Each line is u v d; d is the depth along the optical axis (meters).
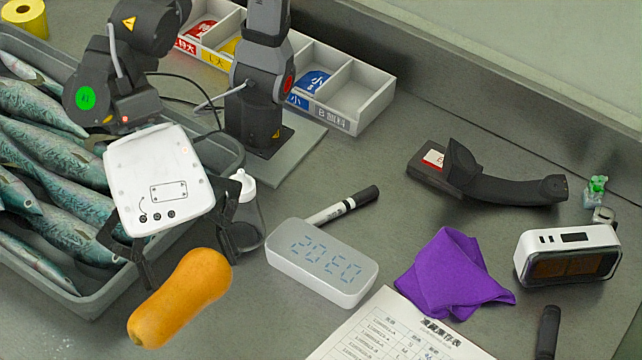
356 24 1.529
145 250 1.185
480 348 1.200
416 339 1.204
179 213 0.958
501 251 1.326
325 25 1.571
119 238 1.256
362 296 1.242
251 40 1.294
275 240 1.263
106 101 0.890
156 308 0.910
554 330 1.202
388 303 1.242
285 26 1.289
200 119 1.474
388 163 1.435
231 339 1.189
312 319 1.221
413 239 1.331
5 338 1.157
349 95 1.534
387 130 1.487
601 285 1.293
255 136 1.401
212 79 1.544
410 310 1.236
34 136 1.345
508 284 1.284
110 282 1.144
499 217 1.372
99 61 0.890
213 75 1.552
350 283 1.221
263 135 1.399
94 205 1.270
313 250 1.256
